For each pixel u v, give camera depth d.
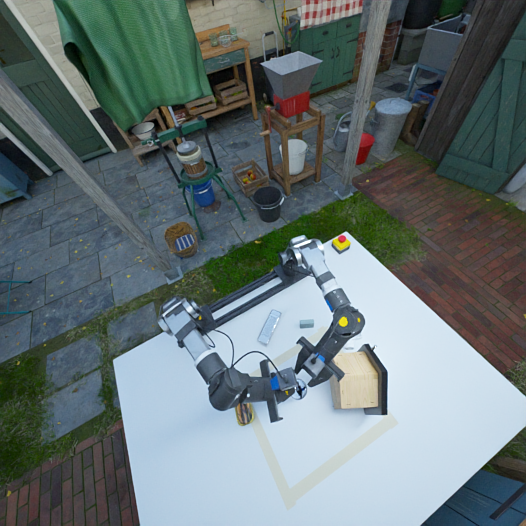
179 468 0.773
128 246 2.372
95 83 1.011
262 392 0.539
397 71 3.979
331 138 3.067
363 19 3.248
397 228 2.124
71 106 2.914
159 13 0.931
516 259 1.850
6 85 0.871
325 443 0.769
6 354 1.857
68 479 1.378
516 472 1.076
